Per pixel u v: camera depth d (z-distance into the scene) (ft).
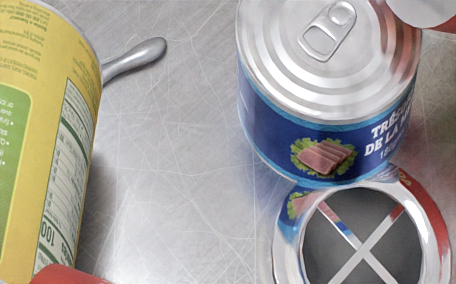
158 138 1.301
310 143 1.193
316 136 1.180
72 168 1.072
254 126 1.254
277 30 1.240
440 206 1.234
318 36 1.236
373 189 1.251
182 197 1.249
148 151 1.289
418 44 1.224
